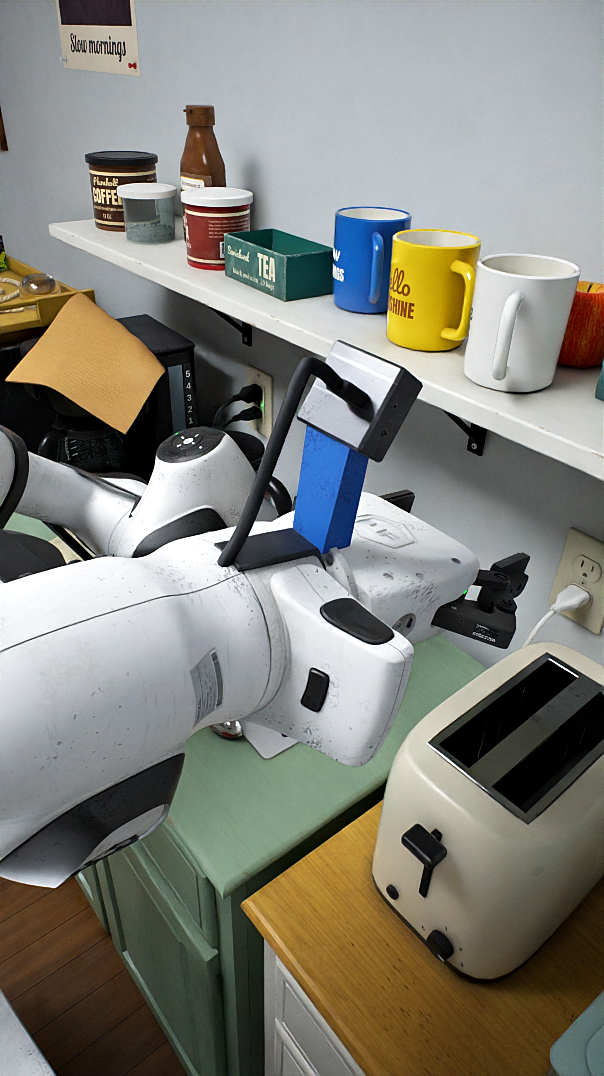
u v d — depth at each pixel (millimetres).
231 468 719
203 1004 940
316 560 340
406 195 846
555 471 811
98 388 1079
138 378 1091
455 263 637
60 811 287
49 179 1599
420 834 583
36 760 239
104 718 252
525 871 552
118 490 767
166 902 913
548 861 556
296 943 668
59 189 1576
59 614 255
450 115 766
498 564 439
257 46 956
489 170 751
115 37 1209
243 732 870
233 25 979
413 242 700
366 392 324
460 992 637
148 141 1237
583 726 698
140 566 292
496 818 565
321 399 337
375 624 315
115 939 1356
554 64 664
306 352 1090
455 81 748
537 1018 621
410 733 637
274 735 867
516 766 610
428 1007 626
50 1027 1387
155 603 277
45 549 381
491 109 727
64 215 1600
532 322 572
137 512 715
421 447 965
